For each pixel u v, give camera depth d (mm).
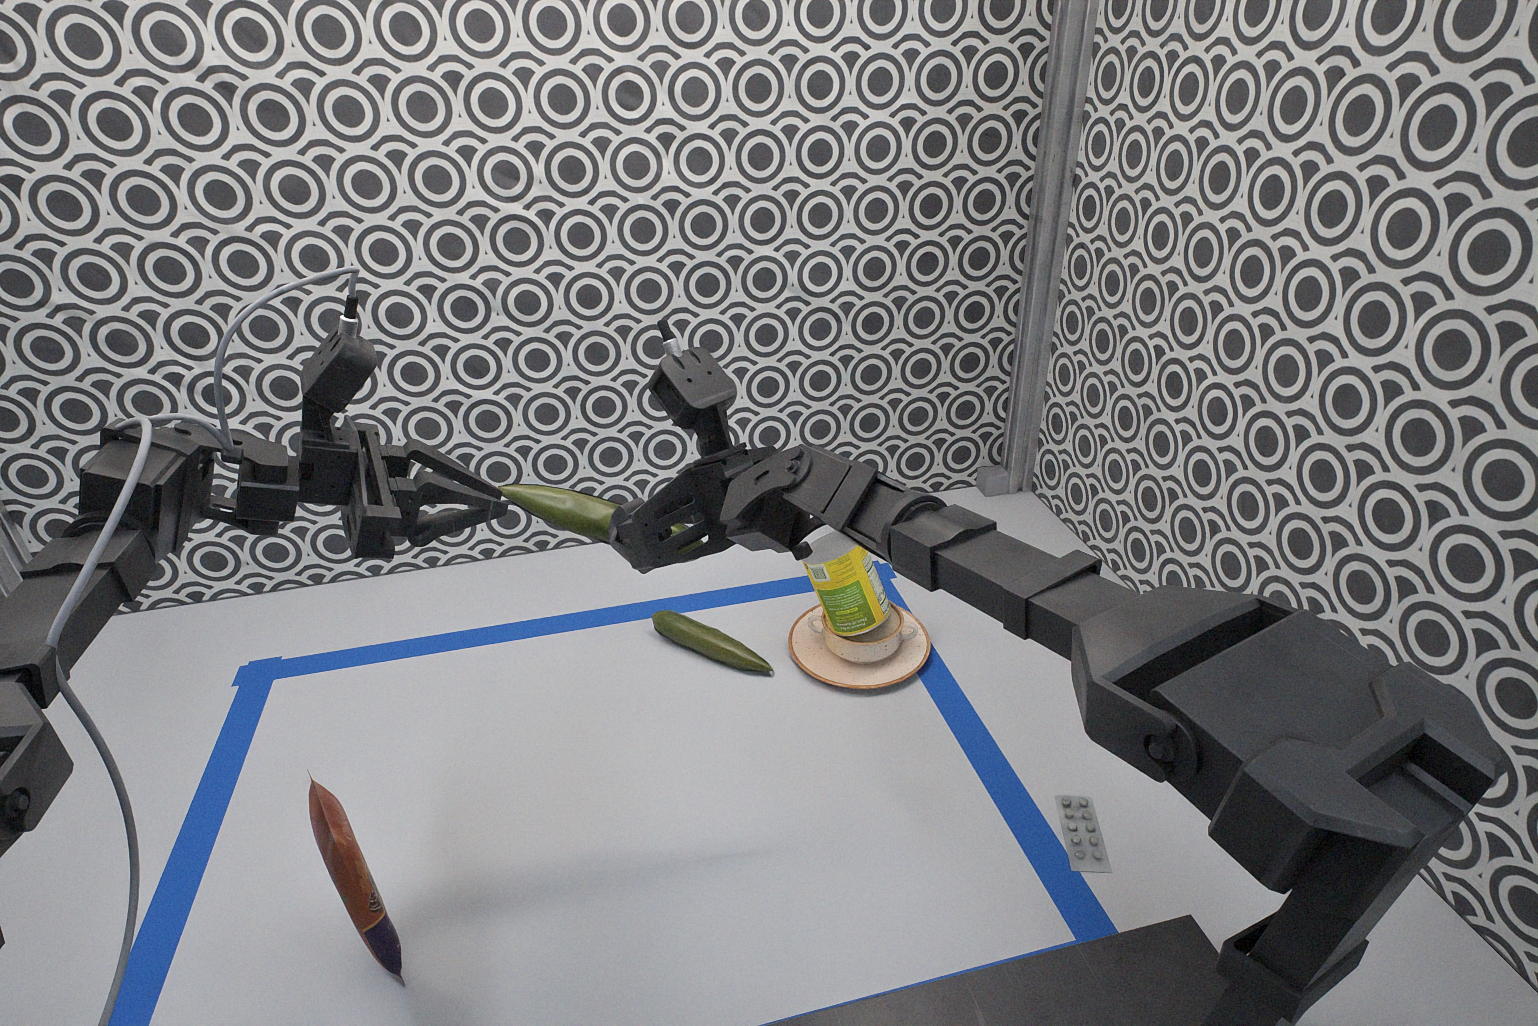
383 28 957
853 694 1039
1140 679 347
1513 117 642
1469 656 736
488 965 764
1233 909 790
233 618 1198
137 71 925
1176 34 963
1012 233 1248
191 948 785
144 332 1048
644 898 816
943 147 1165
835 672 1060
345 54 961
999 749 960
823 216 1172
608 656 1110
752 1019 718
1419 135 713
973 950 764
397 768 960
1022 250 1264
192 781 952
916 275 1244
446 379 1160
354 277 582
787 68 1073
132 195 978
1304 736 304
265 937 792
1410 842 269
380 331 1111
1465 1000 716
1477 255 682
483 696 1053
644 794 920
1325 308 825
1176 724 312
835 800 907
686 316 1195
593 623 1167
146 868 858
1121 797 900
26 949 789
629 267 1145
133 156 961
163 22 911
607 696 1048
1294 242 849
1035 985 689
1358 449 813
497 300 1126
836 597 1015
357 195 1030
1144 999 677
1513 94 640
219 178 990
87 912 819
